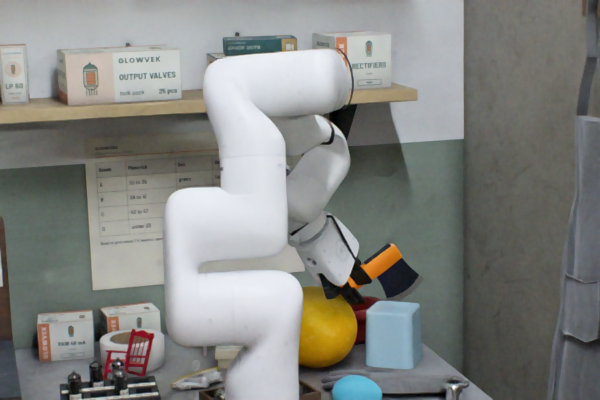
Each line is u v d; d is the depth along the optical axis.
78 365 2.283
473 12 2.452
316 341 2.163
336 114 2.451
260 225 1.563
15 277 2.370
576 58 2.054
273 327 1.558
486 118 2.430
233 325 1.555
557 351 2.045
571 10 2.058
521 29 2.247
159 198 2.410
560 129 2.129
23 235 2.359
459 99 2.535
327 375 2.192
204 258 1.579
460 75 2.526
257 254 1.584
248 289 1.560
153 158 2.393
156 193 2.407
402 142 2.521
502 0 2.316
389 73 2.323
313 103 1.624
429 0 2.480
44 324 2.292
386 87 2.326
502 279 2.415
